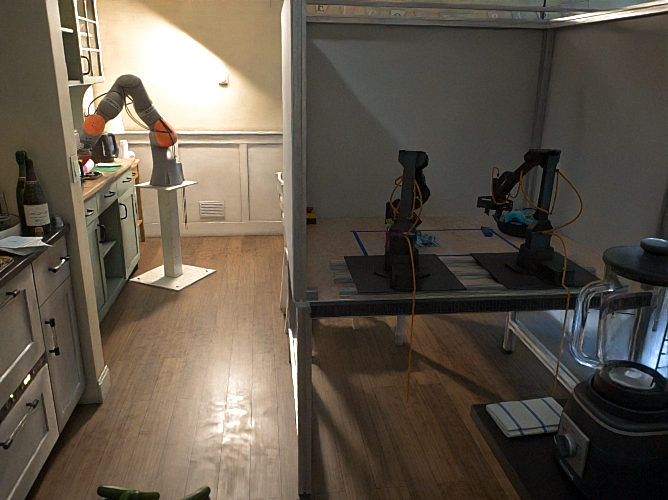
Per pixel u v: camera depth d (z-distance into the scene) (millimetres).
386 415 2651
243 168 5280
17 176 2334
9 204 2364
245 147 5222
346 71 2707
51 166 2340
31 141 2299
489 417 1104
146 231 5341
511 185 2197
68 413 2414
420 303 1887
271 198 5417
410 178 1978
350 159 2843
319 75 2698
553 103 2760
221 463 2310
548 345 3364
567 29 2617
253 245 5180
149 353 3189
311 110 2745
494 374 3029
